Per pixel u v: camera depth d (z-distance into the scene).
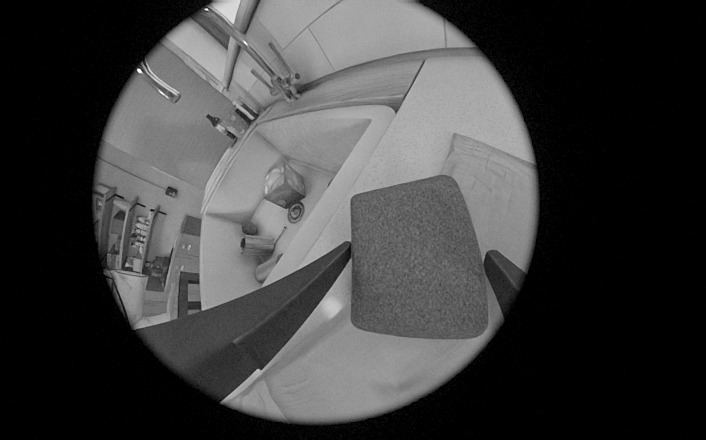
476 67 0.060
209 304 0.209
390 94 0.117
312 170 0.526
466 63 0.068
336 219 0.098
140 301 0.194
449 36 0.063
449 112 0.071
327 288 0.051
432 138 0.075
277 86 0.259
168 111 0.481
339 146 0.247
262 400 0.054
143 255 1.178
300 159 0.546
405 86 0.108
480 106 0.056
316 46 0.171
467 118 0.061
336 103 0.179
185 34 0.269
